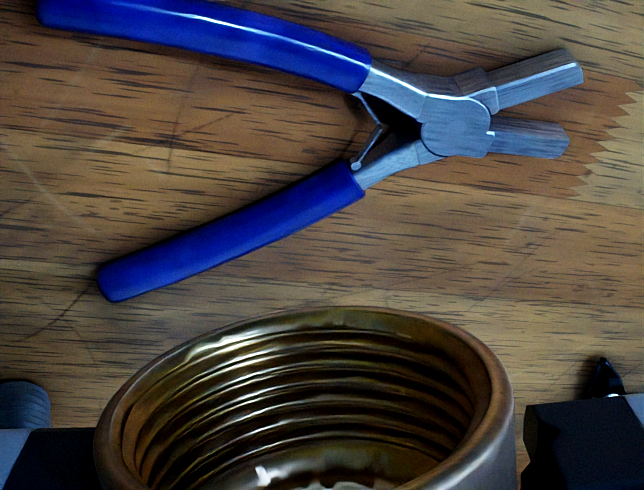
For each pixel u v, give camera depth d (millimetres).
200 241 232
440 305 283
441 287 277
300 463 98
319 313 94
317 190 228
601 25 220
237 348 94
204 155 223
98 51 197
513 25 215
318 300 269
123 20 182
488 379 78
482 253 270
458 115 218
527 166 249
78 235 232
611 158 254
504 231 265
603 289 295
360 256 260
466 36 215
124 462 73
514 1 210
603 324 309
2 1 183
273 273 257
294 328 94
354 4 202
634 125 246
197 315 263
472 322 292
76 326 255
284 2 198
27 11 186
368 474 97
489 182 250
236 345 94
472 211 257
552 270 283
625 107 241
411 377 91
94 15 180
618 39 224
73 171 218
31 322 250
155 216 233
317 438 98
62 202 223
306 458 98
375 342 92
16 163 212
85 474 82
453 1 207
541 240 272
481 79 217
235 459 96
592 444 82
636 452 80
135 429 81
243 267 253
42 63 195
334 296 269
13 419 255
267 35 193
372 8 204
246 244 233
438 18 209
